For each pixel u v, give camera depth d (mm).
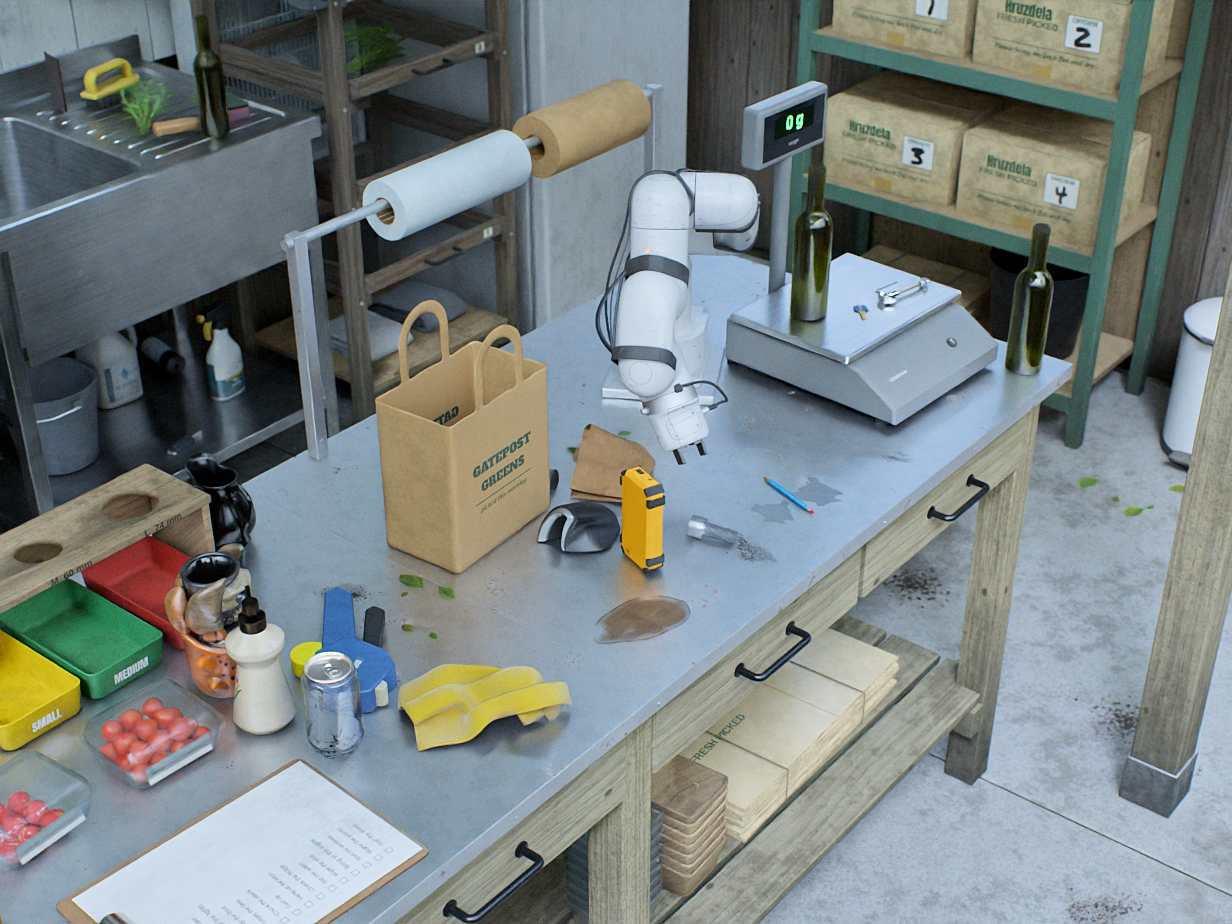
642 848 2288
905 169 4351
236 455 4290
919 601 3775
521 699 2033
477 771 1991
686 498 2493
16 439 3503
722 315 2997
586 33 4356
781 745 2924
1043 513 4078
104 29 4016
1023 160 4132
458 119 4342
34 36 3879
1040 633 3678
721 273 3143
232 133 3704
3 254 3329
